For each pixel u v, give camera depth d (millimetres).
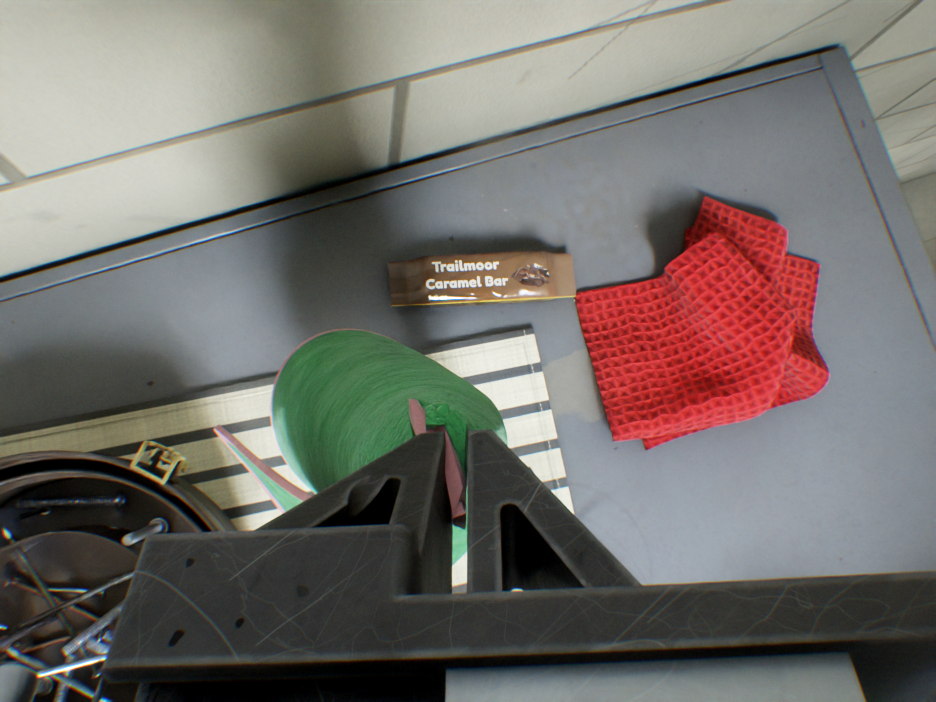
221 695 88
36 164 385
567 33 443
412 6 362
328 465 251
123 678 82
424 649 79
